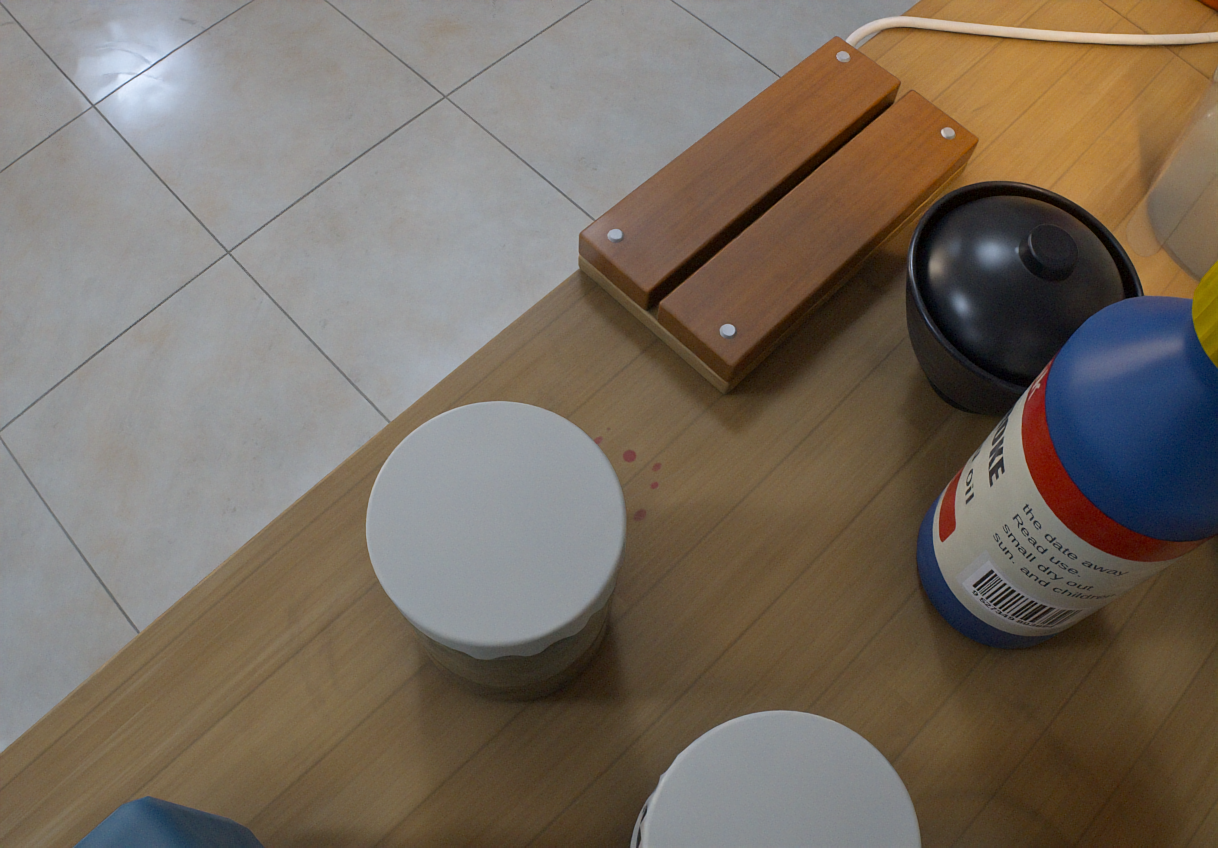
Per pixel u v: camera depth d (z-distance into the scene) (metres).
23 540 1.397
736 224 0.508
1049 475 0.328
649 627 0.449
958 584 0.417
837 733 0.320
